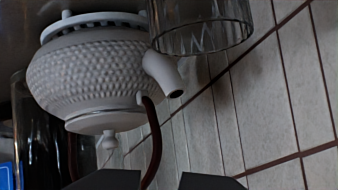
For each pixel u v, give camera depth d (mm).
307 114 455
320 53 432
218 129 641
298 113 469
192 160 726
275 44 499
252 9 539
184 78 737
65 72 509
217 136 642
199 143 698
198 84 689
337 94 414
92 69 505
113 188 148
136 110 538
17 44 610
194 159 718
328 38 421
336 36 411
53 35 555
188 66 720
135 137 1008
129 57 511
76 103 526
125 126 557
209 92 657
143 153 961
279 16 490
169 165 822
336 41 412
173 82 494
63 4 526
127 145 1073
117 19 536
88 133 570
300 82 463
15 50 627
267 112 521
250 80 551
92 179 154
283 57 487
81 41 510
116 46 507
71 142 602
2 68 680
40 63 521
